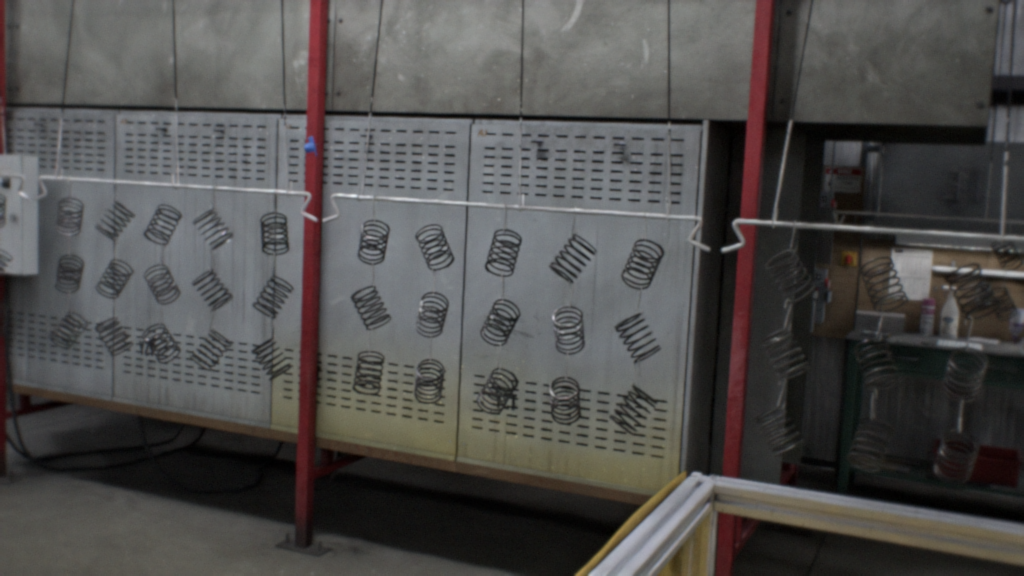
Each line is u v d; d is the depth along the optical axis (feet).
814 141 14.598
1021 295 18.102
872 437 20.049
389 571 14.131
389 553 14.791
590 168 12.768
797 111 11.776
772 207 13.197
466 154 13.447
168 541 14.838
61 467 18.072
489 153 13.312
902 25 11.258
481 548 15.164
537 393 13.289
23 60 16.625
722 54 12.073
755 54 11.636
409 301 13.960
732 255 13.451
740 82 12.013
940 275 18.614
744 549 15.656
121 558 14.129
